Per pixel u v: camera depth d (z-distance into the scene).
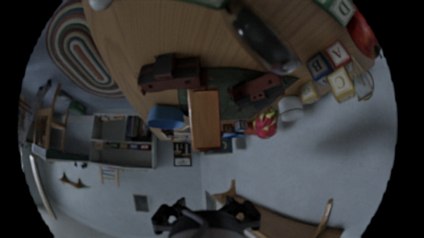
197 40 0.117
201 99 0.172
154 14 0.073
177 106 0.309
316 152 0.277
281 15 0.070
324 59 0.094
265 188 0.504
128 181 1.497
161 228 0.098
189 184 1.775
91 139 1.196
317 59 0.106
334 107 0.213
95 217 0.999
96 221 0.969
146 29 0.089
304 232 0.178
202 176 1.779
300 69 0.154
